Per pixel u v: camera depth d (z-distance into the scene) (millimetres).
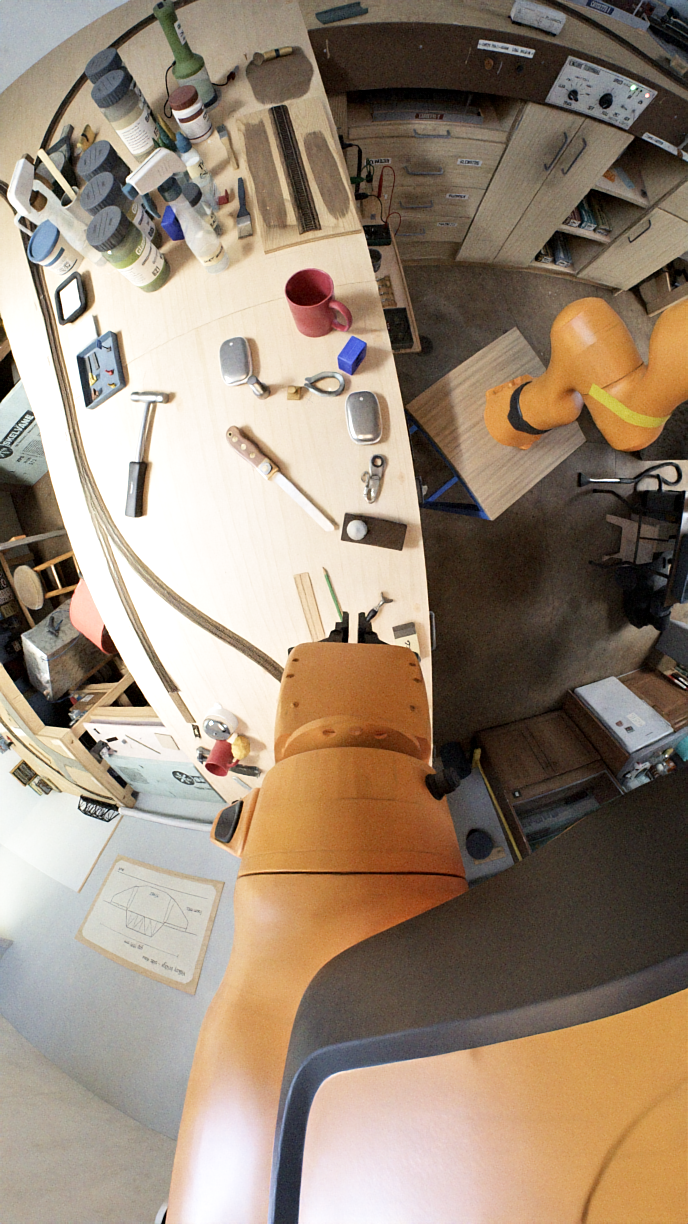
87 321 277
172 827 1133
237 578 562
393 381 400
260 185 184
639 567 1121
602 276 632
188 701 720
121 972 419
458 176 318
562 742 1778
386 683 161
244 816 94
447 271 849
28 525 1401
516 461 583
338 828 65
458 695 2047
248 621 605
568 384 277
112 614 600
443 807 84
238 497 491
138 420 407
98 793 1147
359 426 418
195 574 557
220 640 628
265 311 332
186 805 1280
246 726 755
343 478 480
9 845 773
